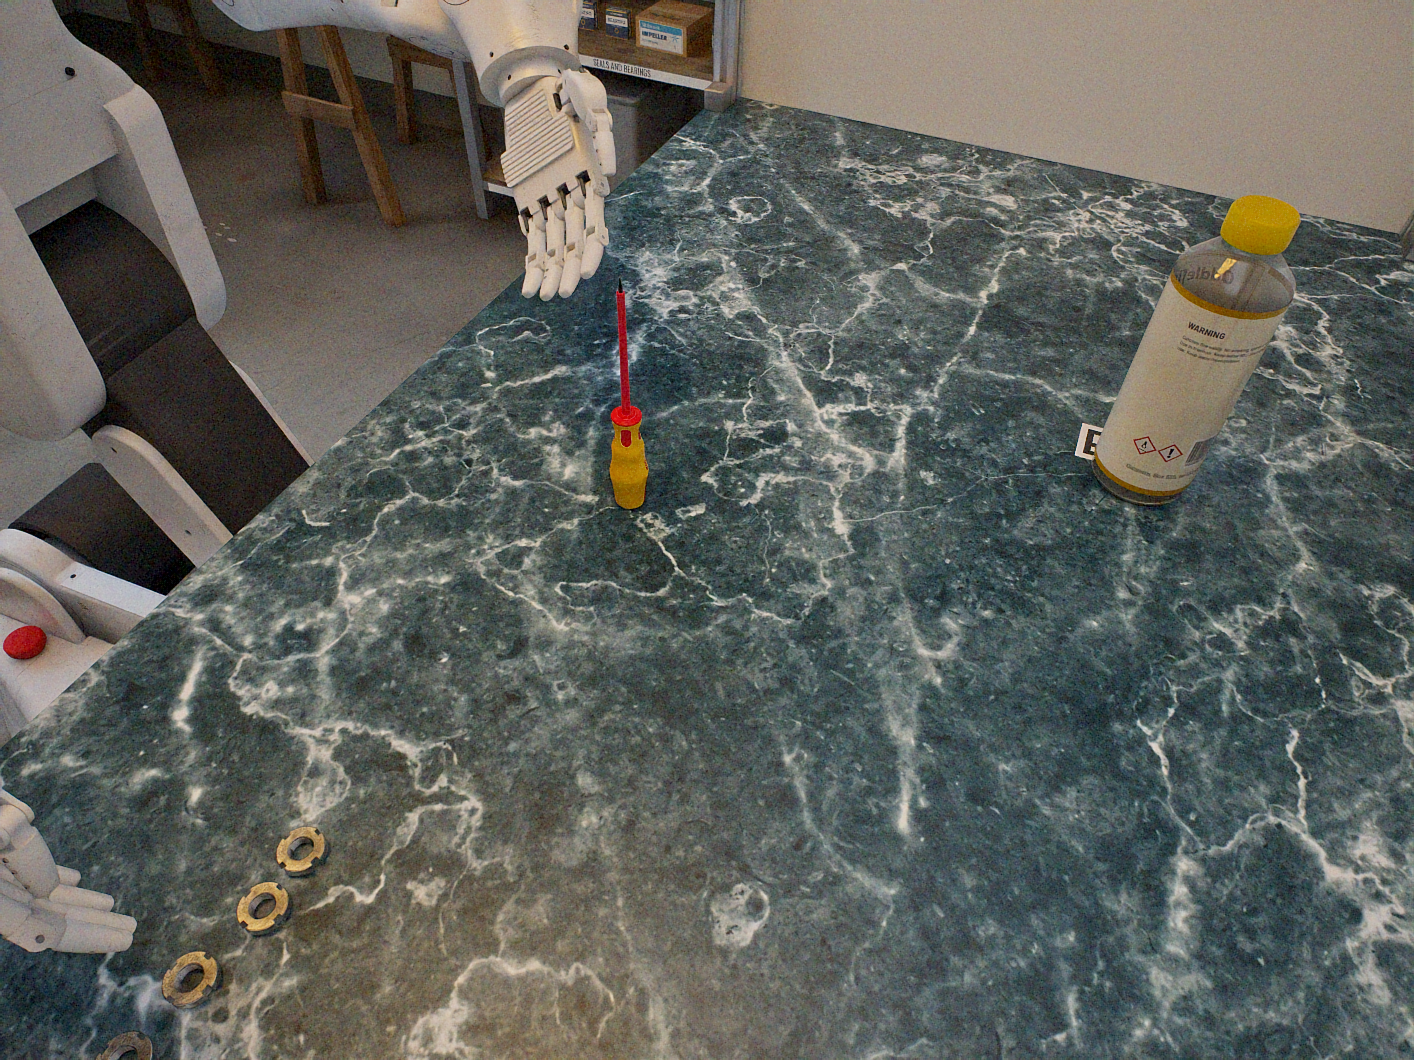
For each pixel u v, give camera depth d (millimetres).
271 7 883
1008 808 568
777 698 618
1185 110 1059
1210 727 610
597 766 581
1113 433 726
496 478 753
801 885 533
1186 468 710
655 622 658
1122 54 1048
